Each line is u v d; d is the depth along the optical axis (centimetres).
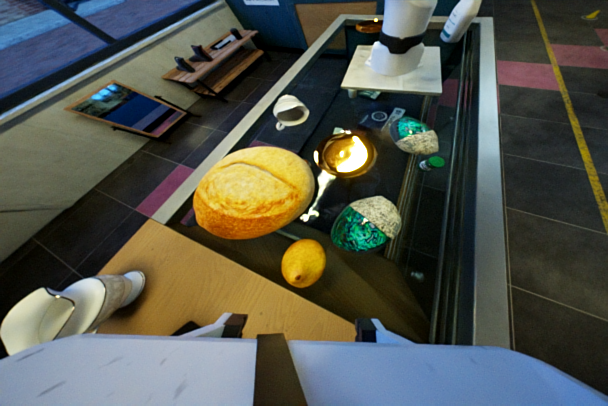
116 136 148.9
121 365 5.4
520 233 97.9
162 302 29.0
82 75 119.3
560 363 71.9
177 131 174.3
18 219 119.0
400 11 36.5
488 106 44.9
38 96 108.8
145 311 28.6
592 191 105.9
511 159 122.3
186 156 154.9
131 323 27.9
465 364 6.4
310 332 25.2
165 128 161.7
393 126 42.6
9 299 106.3
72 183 135.5
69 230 127.3
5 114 101.0
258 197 28.1
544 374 6.1
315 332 25.2
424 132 38.1
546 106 144.4
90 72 121.9
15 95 104.8
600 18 206.9
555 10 227.8
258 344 6.3
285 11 179.6
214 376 5.3
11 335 21.8
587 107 139.6
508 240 96.7
